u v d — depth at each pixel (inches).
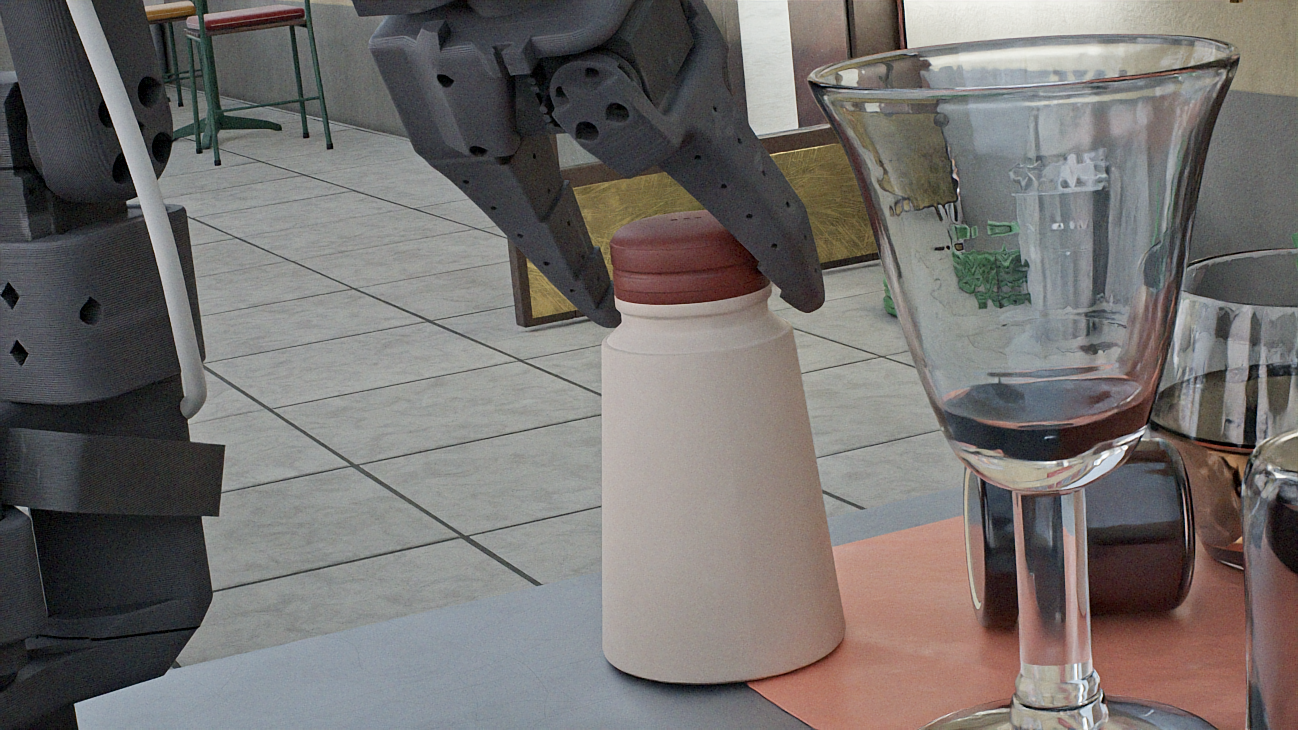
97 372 15.33
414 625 25.09
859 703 21.54
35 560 15.28
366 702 22.95
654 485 22.15
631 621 22.60
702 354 21.82
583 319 190.96
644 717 21.85
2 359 15.54
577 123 20.56
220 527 142.01
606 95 20.24
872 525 26.90
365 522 139.94
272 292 216.80
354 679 23.62
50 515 16.26
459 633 24.69
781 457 22.19
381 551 133.84
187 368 15.71
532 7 20.60
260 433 164.05
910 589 24.50
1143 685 21.18
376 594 126.39
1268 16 153.09
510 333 188.55
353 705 22.90
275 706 23.07
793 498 22.31
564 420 159.24
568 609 25.11
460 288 209.31
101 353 15.33
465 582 126.91
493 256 223.31
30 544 15.22
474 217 247.31
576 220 22.84
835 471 140.65
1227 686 20.91
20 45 14.74
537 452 151.88
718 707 21.91
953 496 27.68
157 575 16.48
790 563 22.31
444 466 150.80
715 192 21.36
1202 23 159.80
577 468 147.08
